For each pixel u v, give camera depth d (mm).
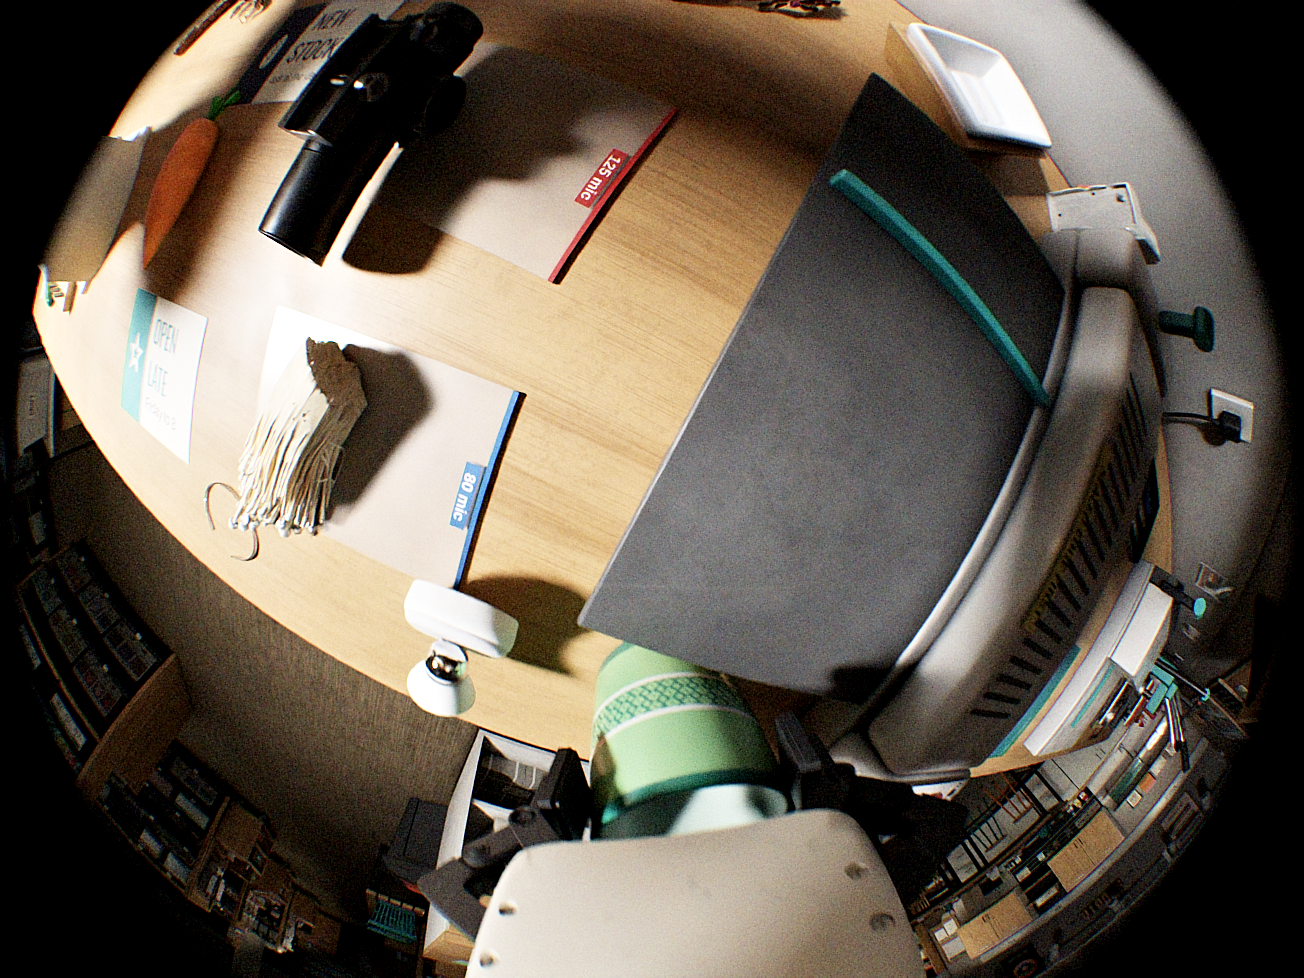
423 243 156
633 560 165
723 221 170
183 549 974
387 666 218
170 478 157
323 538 189
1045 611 148
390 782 1432
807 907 52
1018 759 451
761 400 152
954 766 183
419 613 159
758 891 60
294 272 145
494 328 173
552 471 196
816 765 113
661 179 161
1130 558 325
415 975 1551
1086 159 121
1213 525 219
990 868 1690
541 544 206
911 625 199
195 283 126
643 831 165
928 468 171
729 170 162
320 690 1236
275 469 140
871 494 170
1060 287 151
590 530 207
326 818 1553
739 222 171
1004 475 180
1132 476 138
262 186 120
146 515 887
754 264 178
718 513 163
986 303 150
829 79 145
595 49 131
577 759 151
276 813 1561
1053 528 144
